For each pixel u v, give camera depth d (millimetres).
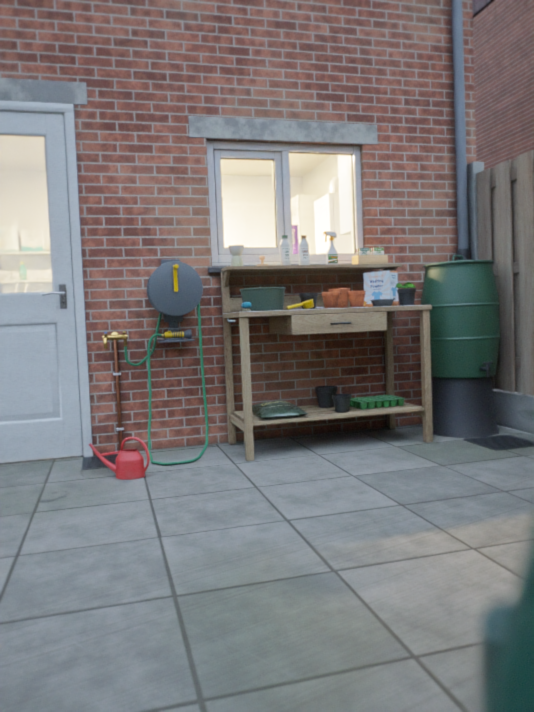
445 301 3764
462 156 4201
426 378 3661
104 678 1352
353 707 1215
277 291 3518
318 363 4069
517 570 1825
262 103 3898
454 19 4165
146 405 3779
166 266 3547
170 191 3766
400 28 4130
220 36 3809
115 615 1645
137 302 3740
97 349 3688
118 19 3643
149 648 1470
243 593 1749
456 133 4213
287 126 3943
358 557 1973
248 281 3920
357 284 4121
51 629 1582
